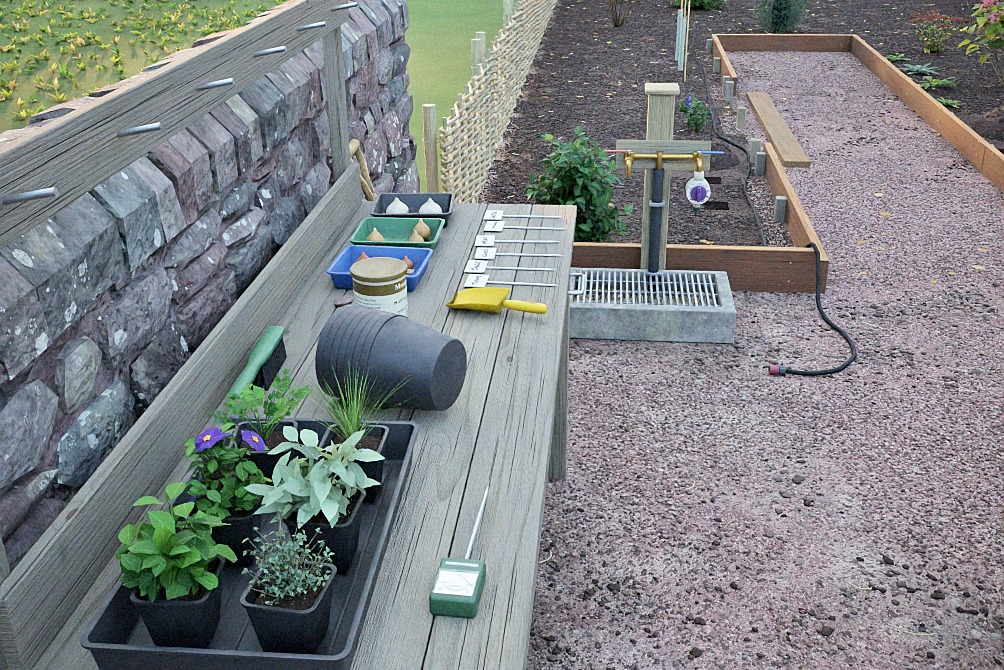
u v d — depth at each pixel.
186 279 2.053
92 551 1.425
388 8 3.839
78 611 1.380
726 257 4.414
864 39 9.999
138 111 1.520
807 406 3.554
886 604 2.635
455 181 4.714
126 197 1.786
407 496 1.613
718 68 8.670
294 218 2.701
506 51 6.762
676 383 3.724
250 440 1.405
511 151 6.552
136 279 1.846
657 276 4.295
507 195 5.716
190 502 1.305
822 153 6.404
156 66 2.456
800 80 8.346
